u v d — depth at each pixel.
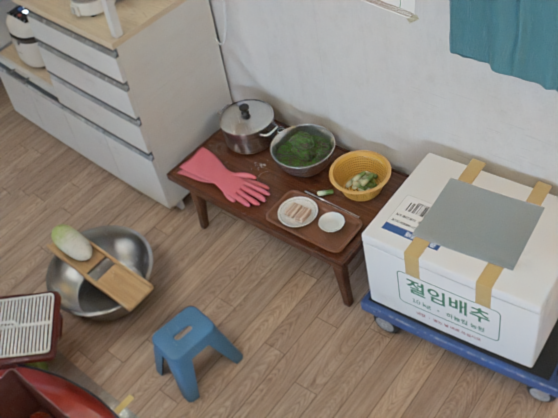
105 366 2.063
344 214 2.274
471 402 2.038
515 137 2.139
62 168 2.838
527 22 1.798
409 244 1.952
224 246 2.537
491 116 2.142
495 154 2.221
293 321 2.276
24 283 2.310
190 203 2.711
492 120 2.149
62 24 2.266
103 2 2.089
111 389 1.993
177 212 2.667
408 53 2.173
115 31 2.148
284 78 2.558
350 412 2.000
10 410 1.765
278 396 2.034
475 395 2.059
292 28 2.385
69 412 1.896
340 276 2.248
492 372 2.129
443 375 2.119
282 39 2.444
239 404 1.999
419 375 2.118
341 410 2.005
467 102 2.160
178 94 2.495
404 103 2.303
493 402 2.038
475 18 1.880
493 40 1.876
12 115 3.120
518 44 1.839
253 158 2.507
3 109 3.155
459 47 1.967
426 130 2.321
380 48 2.222
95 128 2.585
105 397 1.965
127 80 2.250
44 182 2.760
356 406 2.019
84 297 2.288
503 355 1.993
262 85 2.654
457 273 1.870
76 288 2.307
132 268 2.419
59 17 2.274
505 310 1.855
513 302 1.817
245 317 2.279
